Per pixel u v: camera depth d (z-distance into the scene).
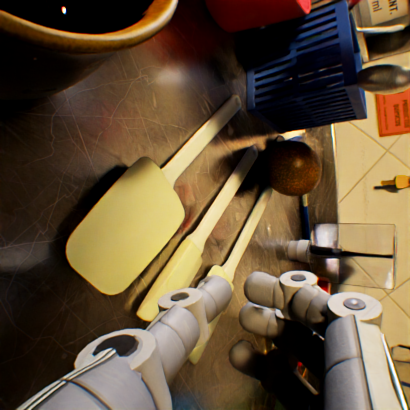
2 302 0.112
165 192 0.183
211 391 0.249
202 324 0.092
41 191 0.130
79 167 0.148
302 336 0.095
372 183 0.454
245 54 0.315
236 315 0.288
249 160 0.301
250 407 0.318
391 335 0.444
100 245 0.145
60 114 0.137
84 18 0.122
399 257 0.432
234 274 0.285
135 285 0.180
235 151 0.289
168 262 0.203
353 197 0.479
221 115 0.255
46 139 0.131
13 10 0.104
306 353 0.090
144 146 0.188
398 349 0.375
